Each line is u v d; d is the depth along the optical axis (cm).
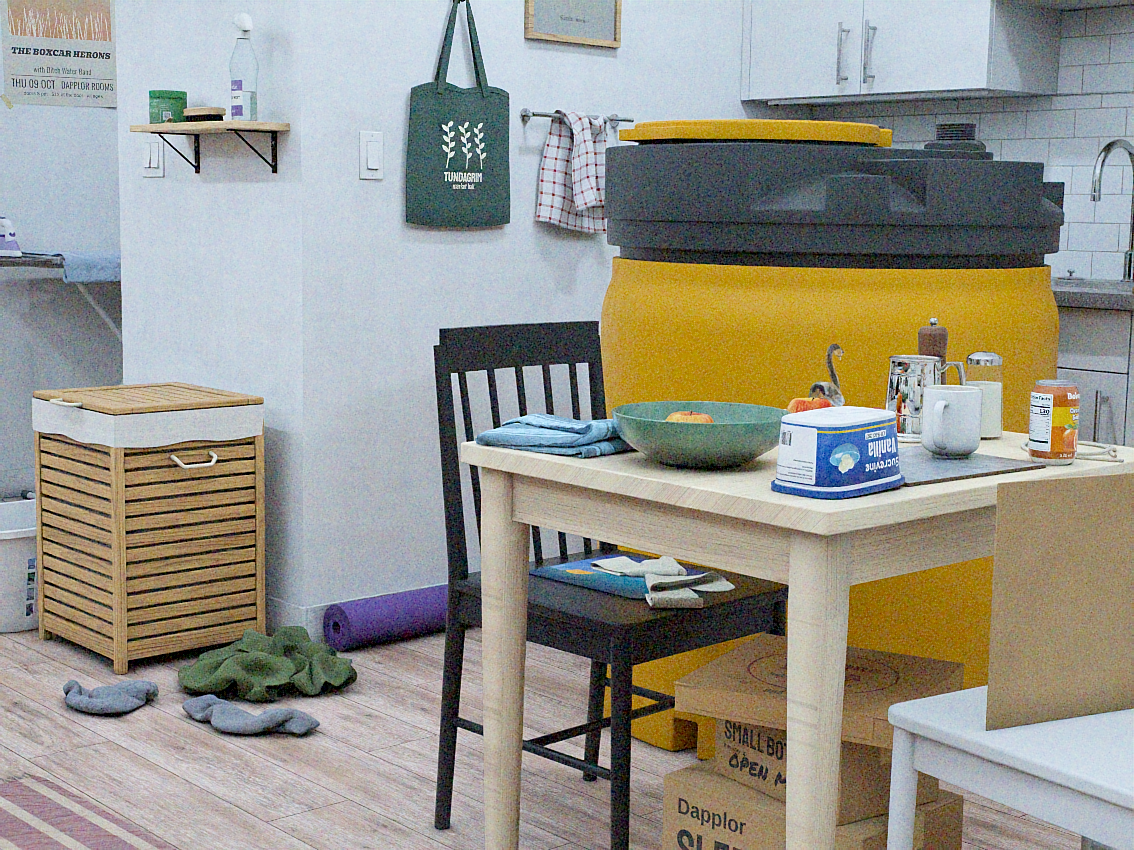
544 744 282.3
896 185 320.7
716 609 272.9
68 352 625.1
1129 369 381.6
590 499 234.8
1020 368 329.9
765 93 490.9
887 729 228.2
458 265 435.8
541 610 271.8
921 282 318.3
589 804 310.5
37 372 618.0
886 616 323.7
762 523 211.1
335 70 404.7
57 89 611.2
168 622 396.9
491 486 248.5
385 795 313.5
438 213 425.7
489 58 435.1
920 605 324.8
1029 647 210.4
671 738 340.3
